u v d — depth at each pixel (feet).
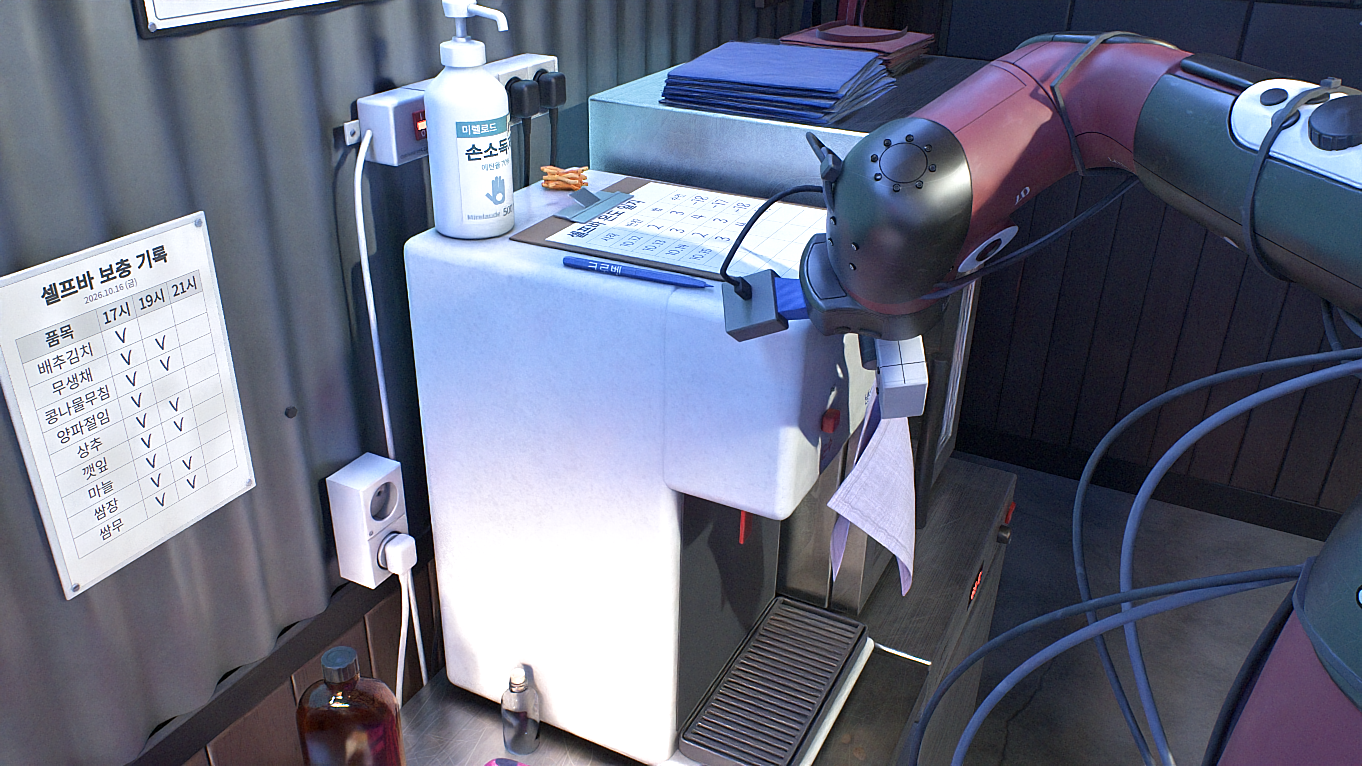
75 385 2.611
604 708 3.692
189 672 3.184
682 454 3.080
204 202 2.908
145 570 2.979
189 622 3.137
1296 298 8.965
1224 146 1.780
